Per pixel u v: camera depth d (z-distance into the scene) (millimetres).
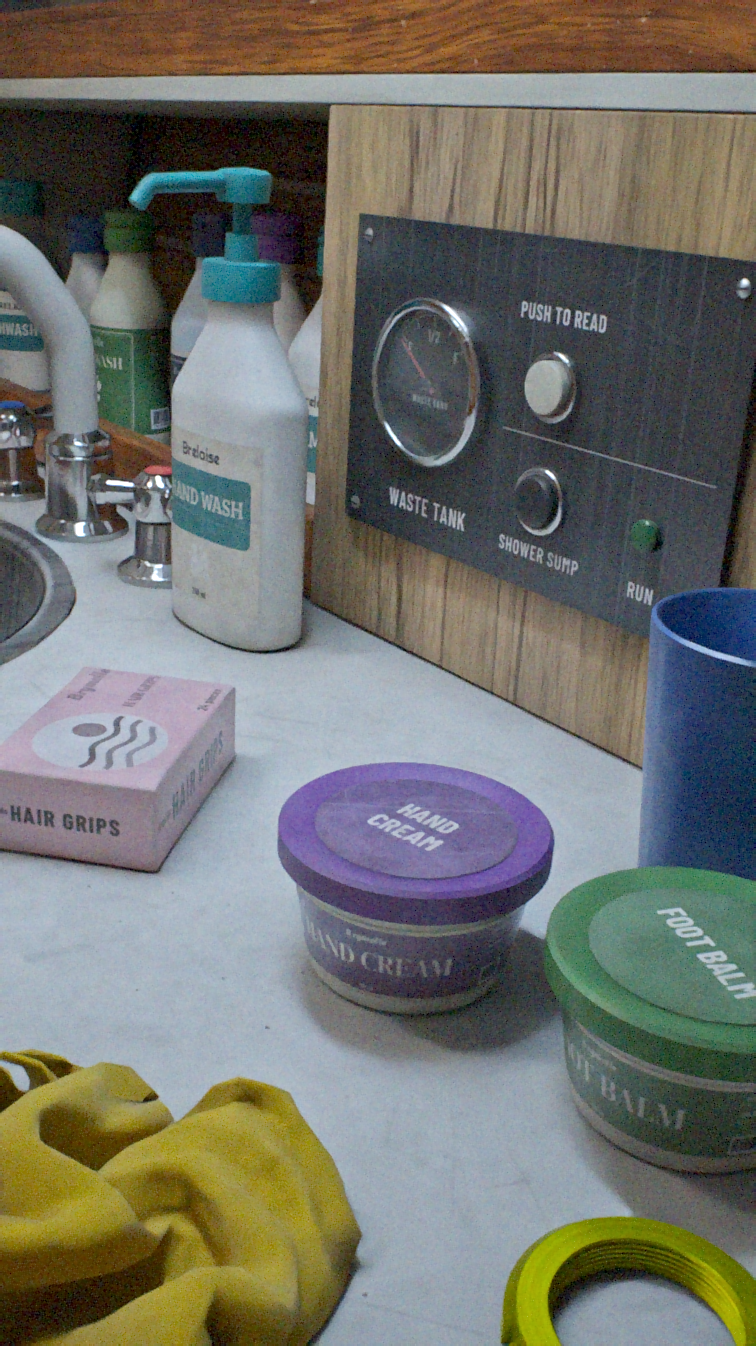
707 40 411
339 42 553
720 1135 290
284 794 462
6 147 1172
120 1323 229
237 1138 273
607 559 483
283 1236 255
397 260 544
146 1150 273
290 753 494
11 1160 250
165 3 656
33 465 810
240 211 541
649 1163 301
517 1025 347
